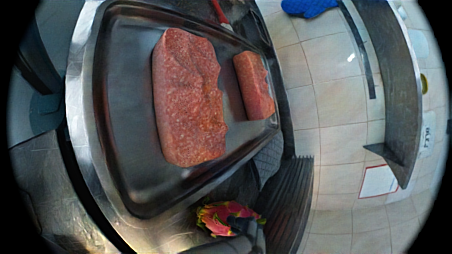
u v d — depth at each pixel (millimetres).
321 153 539
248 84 328
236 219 122
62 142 65
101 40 87
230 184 278
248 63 311
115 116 122
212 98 193
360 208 372
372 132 347
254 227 96
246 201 319
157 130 167
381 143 305
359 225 276
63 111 306
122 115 129
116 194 83
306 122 566
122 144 125
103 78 106
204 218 175
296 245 302
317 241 355
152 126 162
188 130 145
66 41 279
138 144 142
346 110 428
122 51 127
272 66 563
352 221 334
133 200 113
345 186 456
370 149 327
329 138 503
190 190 166
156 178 153
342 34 345
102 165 79
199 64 176
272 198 315
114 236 90
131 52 138
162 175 161
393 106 211
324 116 503
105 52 104
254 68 313
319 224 458
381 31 151
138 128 145
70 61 65
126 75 135
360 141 395
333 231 358
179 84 140
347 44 346
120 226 92
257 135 383
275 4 486
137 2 106
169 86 133
